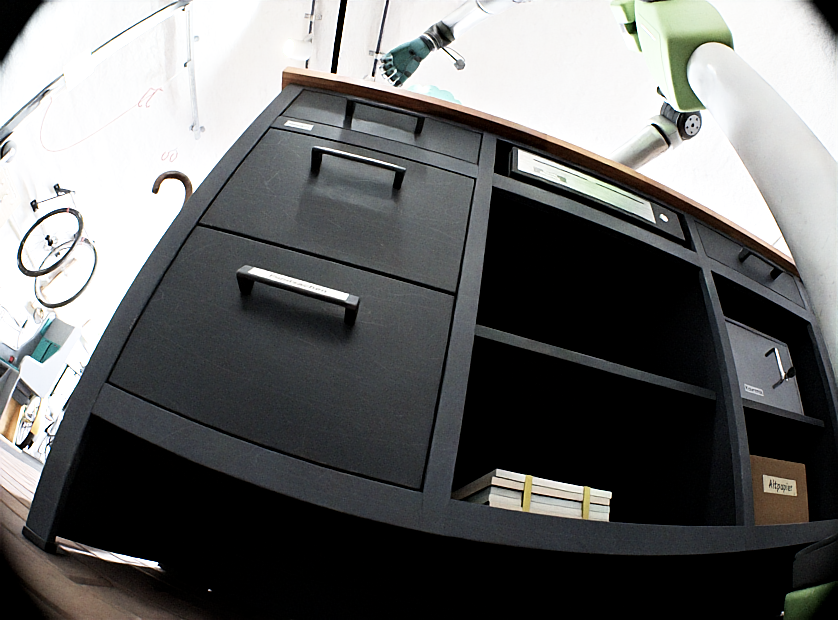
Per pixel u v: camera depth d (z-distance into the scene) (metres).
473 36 2.400
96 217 3.057
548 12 2.032
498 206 0.827
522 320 1.085
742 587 0.911
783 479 0.632
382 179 0.689
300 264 0.560
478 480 0.626
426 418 0.481
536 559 0.492
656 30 0.724
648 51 0.856
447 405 0.494
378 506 0.413
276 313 0.512
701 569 0.609
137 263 3.799
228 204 0.592
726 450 0.587
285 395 0.458
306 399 0.461
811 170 0.375
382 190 0.674
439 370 0.519
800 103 1.151
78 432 0.359
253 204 0.602
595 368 0.633
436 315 0.562
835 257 0.320
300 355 0.489
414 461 0.450
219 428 0.418
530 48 2.249
